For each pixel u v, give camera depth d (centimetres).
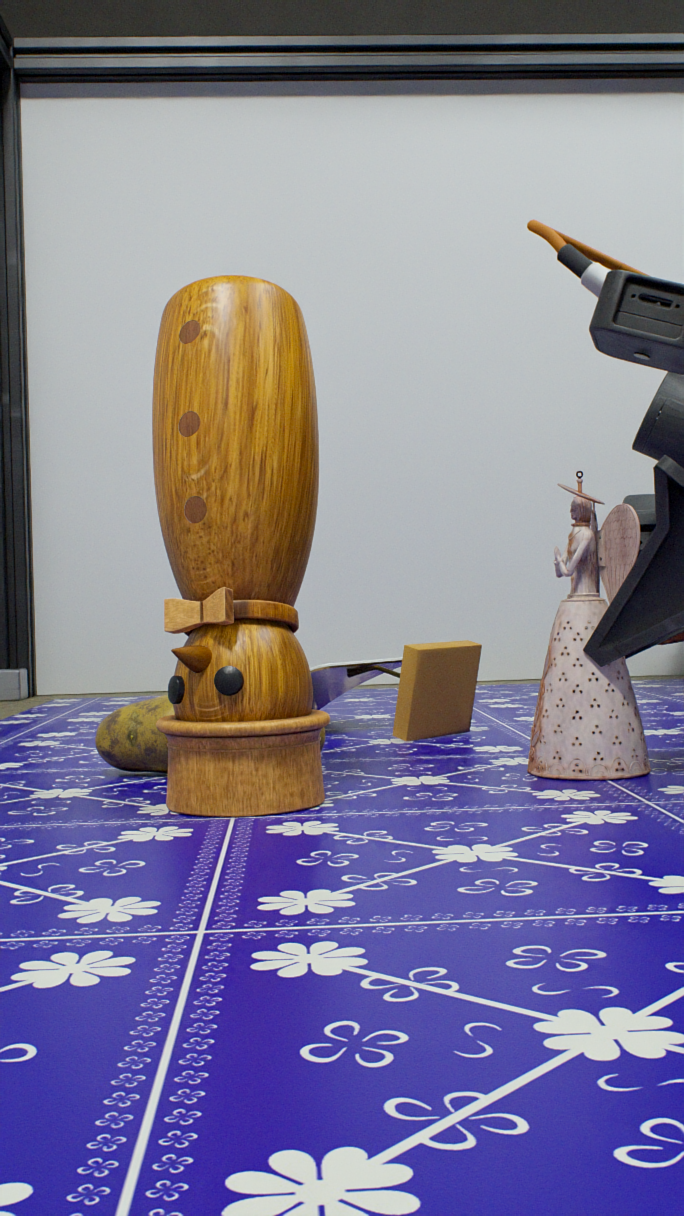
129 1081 18.2
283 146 110.6
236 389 43.7
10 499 106.9
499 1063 18.5
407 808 42.2
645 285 47.9
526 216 111.6
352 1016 20.9
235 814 41.2
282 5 256.1
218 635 42.6
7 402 107.0
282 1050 19.3
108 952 25.3
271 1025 20.5
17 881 32.3
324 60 107.8
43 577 109.3
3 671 103.2
